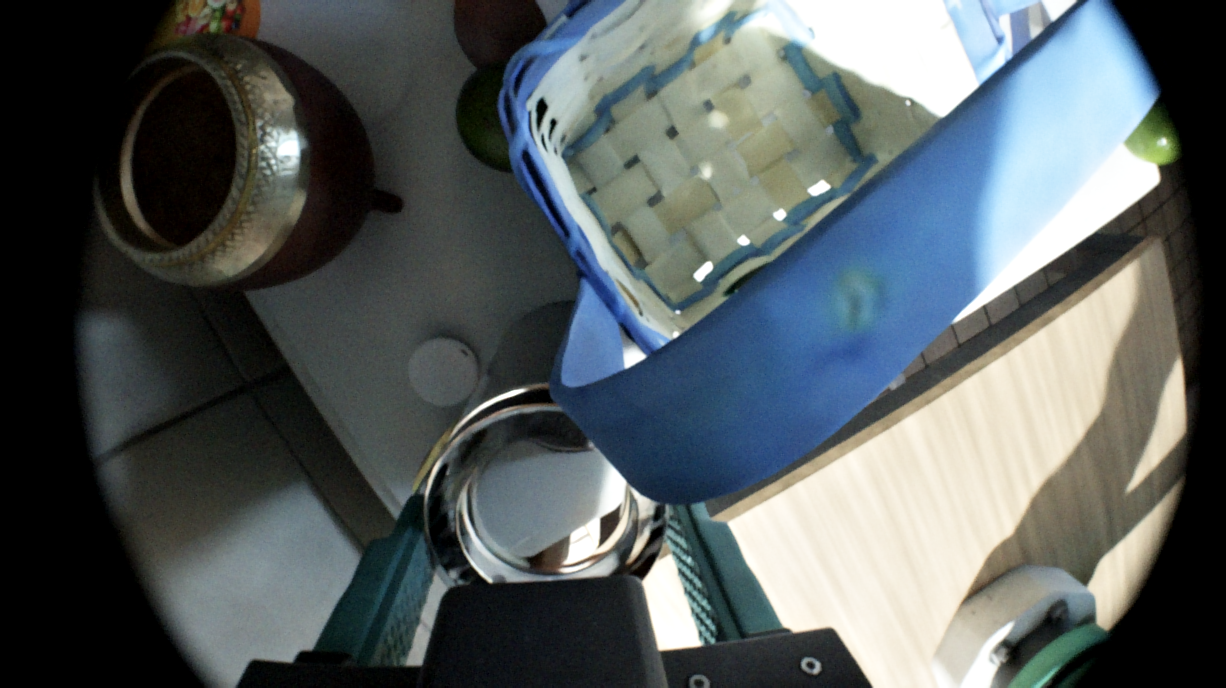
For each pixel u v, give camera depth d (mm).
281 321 268
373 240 265
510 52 251
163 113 171
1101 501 415
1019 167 53
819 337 50
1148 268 378
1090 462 405
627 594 72
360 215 202
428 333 276
